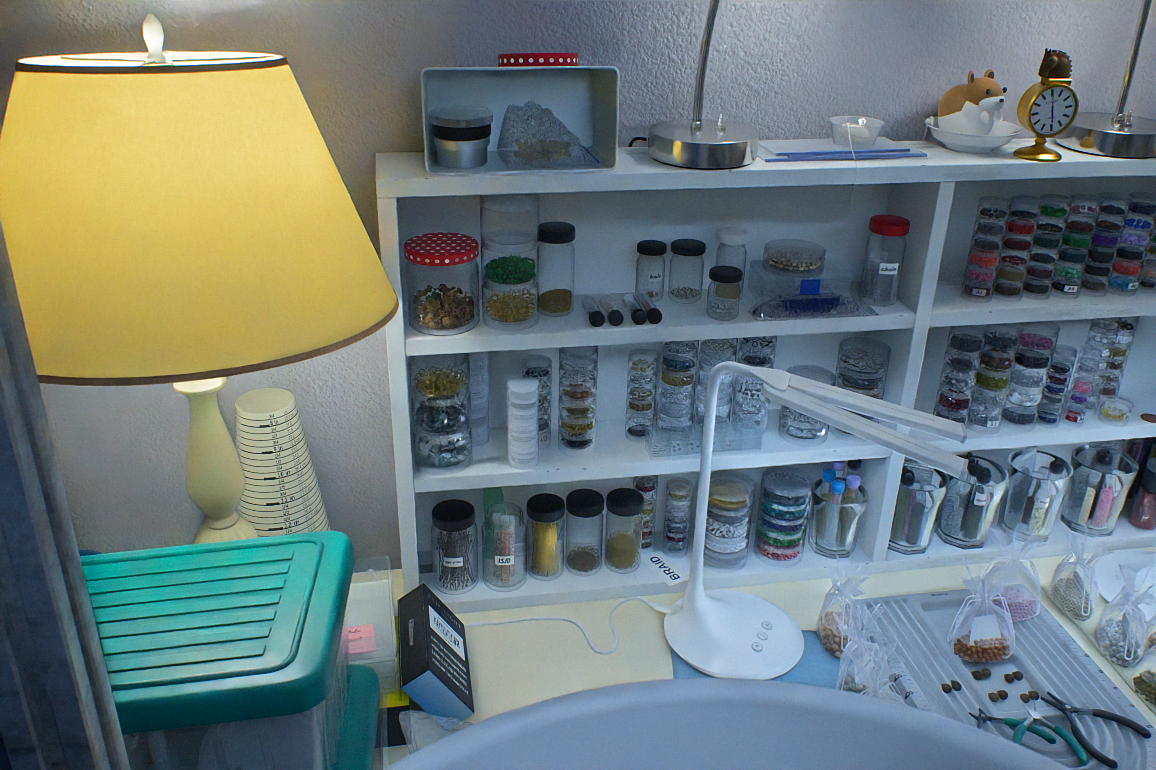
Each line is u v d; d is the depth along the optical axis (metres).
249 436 1.062
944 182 1.048
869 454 1.184
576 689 1.074
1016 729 1.001
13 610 0.472
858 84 1.115
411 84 1.033
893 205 1.148
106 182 0.726
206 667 0.713
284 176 0.787
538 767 0.322
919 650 1.123
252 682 0.694
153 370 0.730
